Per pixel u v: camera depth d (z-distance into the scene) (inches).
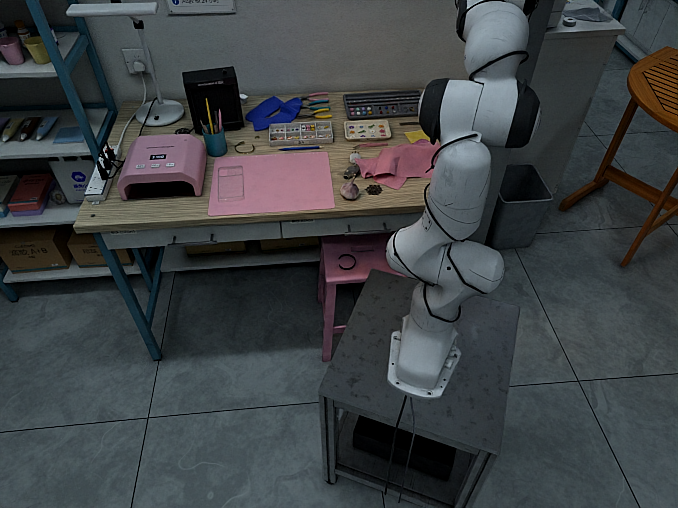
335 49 73.26
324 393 49.77
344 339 54.14
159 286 81.26
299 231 61.30
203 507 64.36
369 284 59.52
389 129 69.20
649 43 142.98
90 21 67.78
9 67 60.92
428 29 72.49
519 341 81.51
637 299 87.49
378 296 58.25
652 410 73.38
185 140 61.90
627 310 85.85
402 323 52.58
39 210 76.53
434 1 69.87
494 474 67.06
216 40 70.87
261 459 68.46
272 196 60.18
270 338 82.02
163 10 67.56
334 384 50.41
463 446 47.37
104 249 61.57
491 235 94.75
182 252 84.23
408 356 49.08
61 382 76.76
